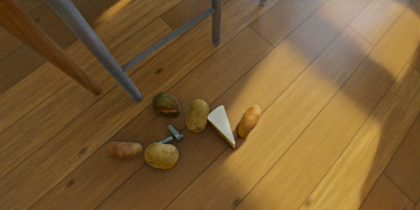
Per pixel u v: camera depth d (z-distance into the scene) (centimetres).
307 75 73.1
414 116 69.0
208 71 72.4
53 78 70.1
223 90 70.2
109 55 45.0
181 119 66.5
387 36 80.5
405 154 64.4
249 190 59.9
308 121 67.4
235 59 74.3
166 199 58.5
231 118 67.0
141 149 61.4
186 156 62.7
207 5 82.4
